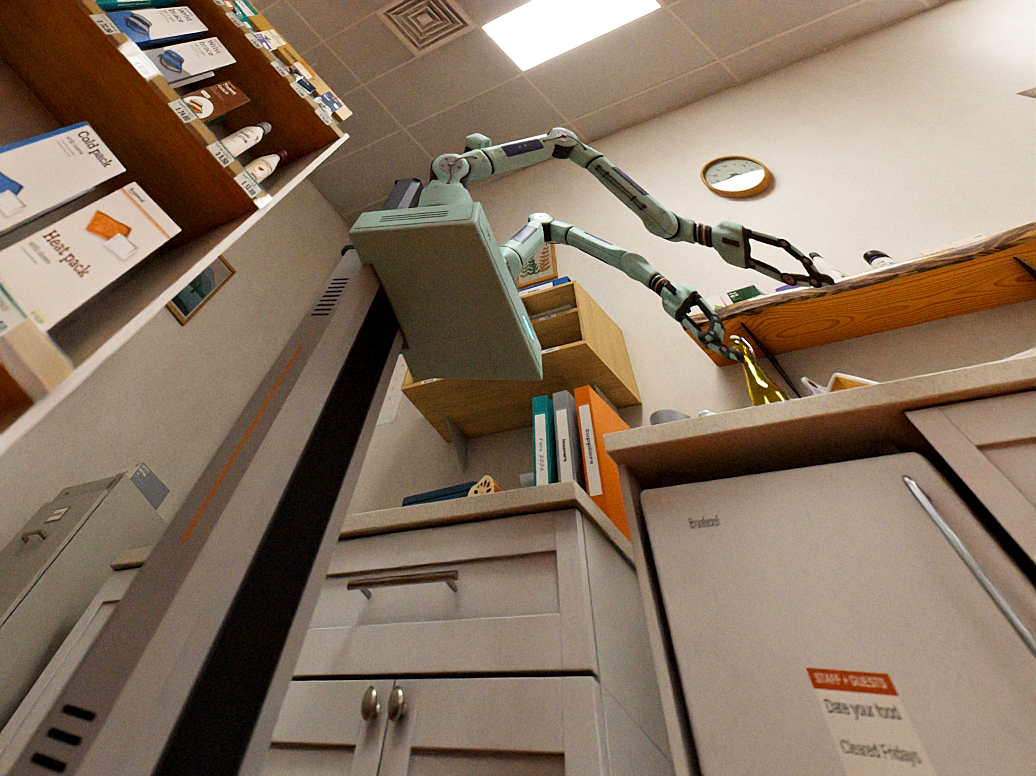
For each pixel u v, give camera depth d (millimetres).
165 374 1853
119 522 1192
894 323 1010
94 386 1668
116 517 1194
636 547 590
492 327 802
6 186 489
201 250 615
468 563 725
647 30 2588
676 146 2223
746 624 481
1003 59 1647
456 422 1289
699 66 2550
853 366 986
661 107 2639
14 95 755
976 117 1459
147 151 734
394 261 831
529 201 2452
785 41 2422
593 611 609
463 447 1256
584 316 1250
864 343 1017
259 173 787
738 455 641
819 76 2168
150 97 714
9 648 954
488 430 1266
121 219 554
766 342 1087
